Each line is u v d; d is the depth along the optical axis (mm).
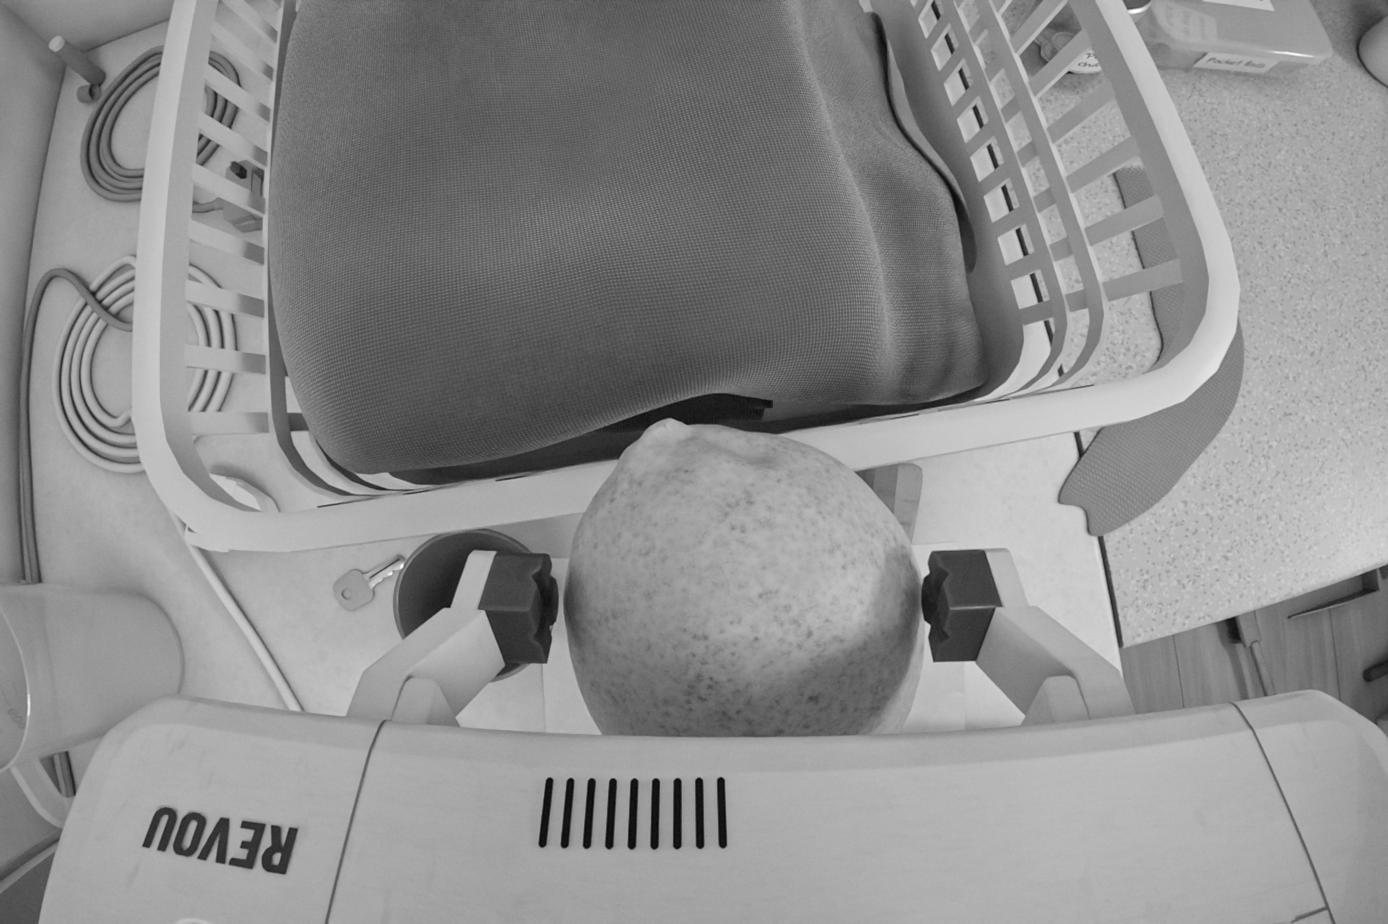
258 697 433
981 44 517
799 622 132
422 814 92
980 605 132
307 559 450
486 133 330
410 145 323
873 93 443
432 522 258
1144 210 308
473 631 133
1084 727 100
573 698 433
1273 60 479
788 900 82
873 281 328
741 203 315
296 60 355
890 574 145
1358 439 455
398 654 124
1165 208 295
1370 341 469
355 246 309
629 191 323
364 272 304
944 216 426
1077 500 449
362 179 321
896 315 385
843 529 142
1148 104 288
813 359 316
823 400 335
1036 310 403
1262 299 476
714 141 325
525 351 290
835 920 80
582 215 319
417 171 321
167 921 75
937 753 99
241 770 96
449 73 328
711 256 305
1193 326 275
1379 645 1264
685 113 333
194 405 465
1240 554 442
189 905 77
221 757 97
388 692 117
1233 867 78
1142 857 82
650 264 301
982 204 436
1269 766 89
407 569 392
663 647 133
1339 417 459
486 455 299
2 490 445
